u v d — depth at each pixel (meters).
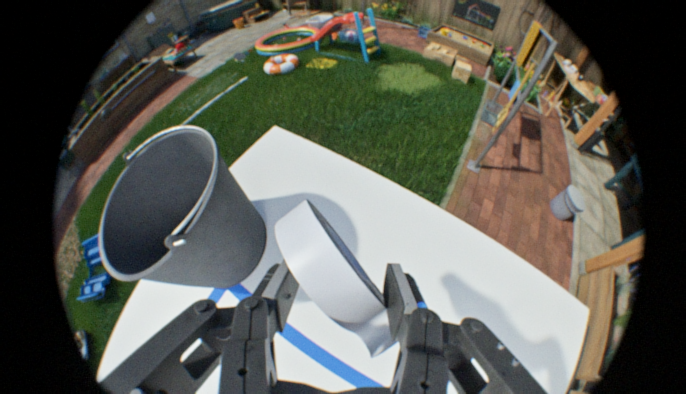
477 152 1.749
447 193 1.556
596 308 0.857
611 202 1.561
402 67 2.341
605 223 1.433
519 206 1.512
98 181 1.695
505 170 1.670
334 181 0.568
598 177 1.726
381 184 0.563
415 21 3.365
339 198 0.546
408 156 1.669
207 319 0.058
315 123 1.885
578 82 1.465
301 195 0.551
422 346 0.056
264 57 2.514
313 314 0.429
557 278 1.238
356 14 1.819
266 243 0.492
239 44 3.097
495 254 0.477
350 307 0.087
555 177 1.667
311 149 0.619
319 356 0.392
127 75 2.330
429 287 0.449
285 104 2.009
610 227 1.410
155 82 2.429
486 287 0.444
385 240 0.497
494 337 0.058
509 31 2.405
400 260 0.477
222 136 1.863
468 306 0.428
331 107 1.987
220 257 0.316
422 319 0.067
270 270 0.098
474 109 1.903
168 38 3.297
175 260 0.230
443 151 1.664
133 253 0.287
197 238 0.247
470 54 2.612
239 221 0.344
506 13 2.124
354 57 2.430
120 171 1.709
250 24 3.840
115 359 0.331
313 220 0.092
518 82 1.140
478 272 0.460
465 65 2.108
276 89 2.116
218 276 0.349
